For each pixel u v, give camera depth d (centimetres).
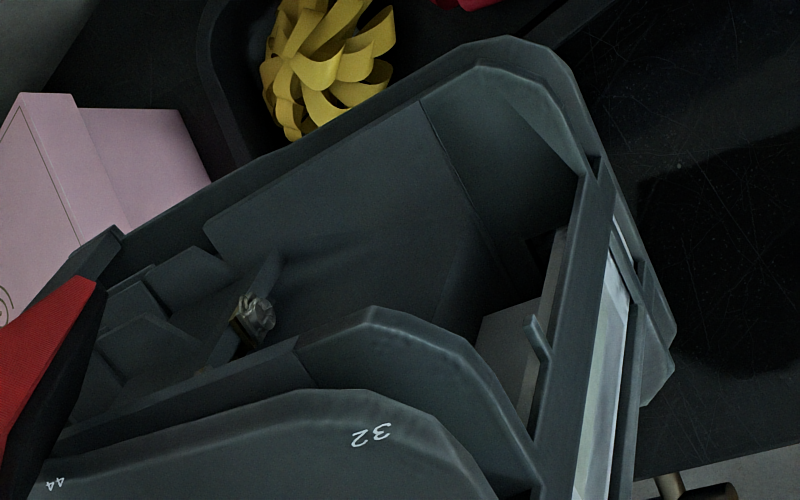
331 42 29.6
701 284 24.4
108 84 42.0
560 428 8.5
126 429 10.2
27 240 35.5
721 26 22.3
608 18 24.3
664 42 23.4
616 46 24.3
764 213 22.8
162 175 36.7
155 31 38.4
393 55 29.4
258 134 33.7
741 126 22.6
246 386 8.7
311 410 7.1
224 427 7.8
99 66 42.1
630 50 24.1
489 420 7.6
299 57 29.1
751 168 22.7
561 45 25.4
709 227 23.8
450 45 27.8
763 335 23.6
